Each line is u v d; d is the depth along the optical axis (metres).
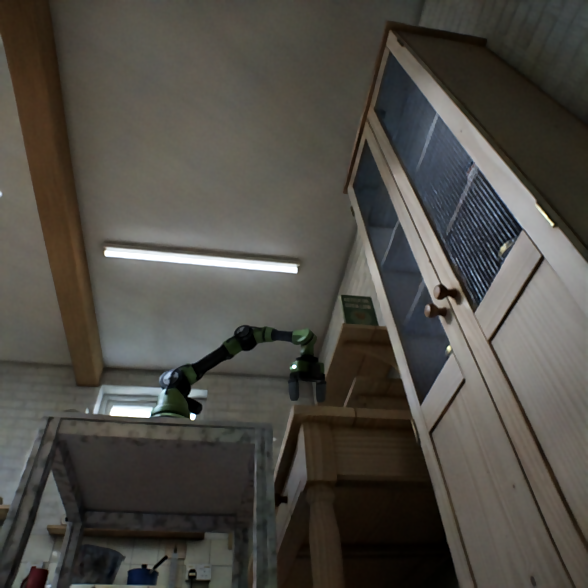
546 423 0.669
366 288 2.647
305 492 1.055
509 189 0.796
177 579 2.693
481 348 0.844
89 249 2.955
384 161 1.460
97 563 2.353
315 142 2.553
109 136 2.478
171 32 2.161
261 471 1.009
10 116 2.376
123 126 2.446
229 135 2.505
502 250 0.821
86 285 3.052
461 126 0.982
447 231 1.073
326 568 0.893
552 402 0.660
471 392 0.865
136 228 2.868
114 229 2.865
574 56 1.136
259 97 2.381
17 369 3.586
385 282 1.397
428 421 1.027
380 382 1.788
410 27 1.508
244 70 2.291
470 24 1.669
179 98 2.365
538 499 0.661
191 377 1.432
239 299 3.299
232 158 2.593
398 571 1.583
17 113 2.368
